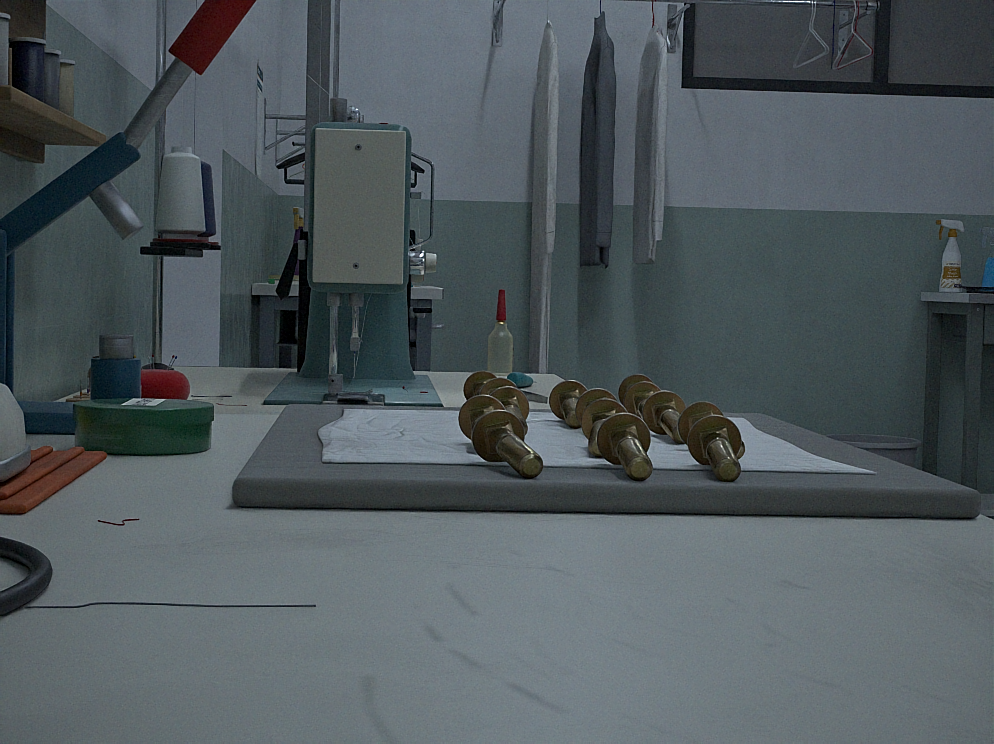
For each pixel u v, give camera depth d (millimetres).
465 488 661
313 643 420
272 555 548
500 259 5770
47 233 1714
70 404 983
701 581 521
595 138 5353
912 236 5868
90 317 1983
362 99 5708
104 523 608
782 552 581
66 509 641
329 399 1711
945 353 5899
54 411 933
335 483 657
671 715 359
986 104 5863
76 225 1878
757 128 5810
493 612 464
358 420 911
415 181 4971
